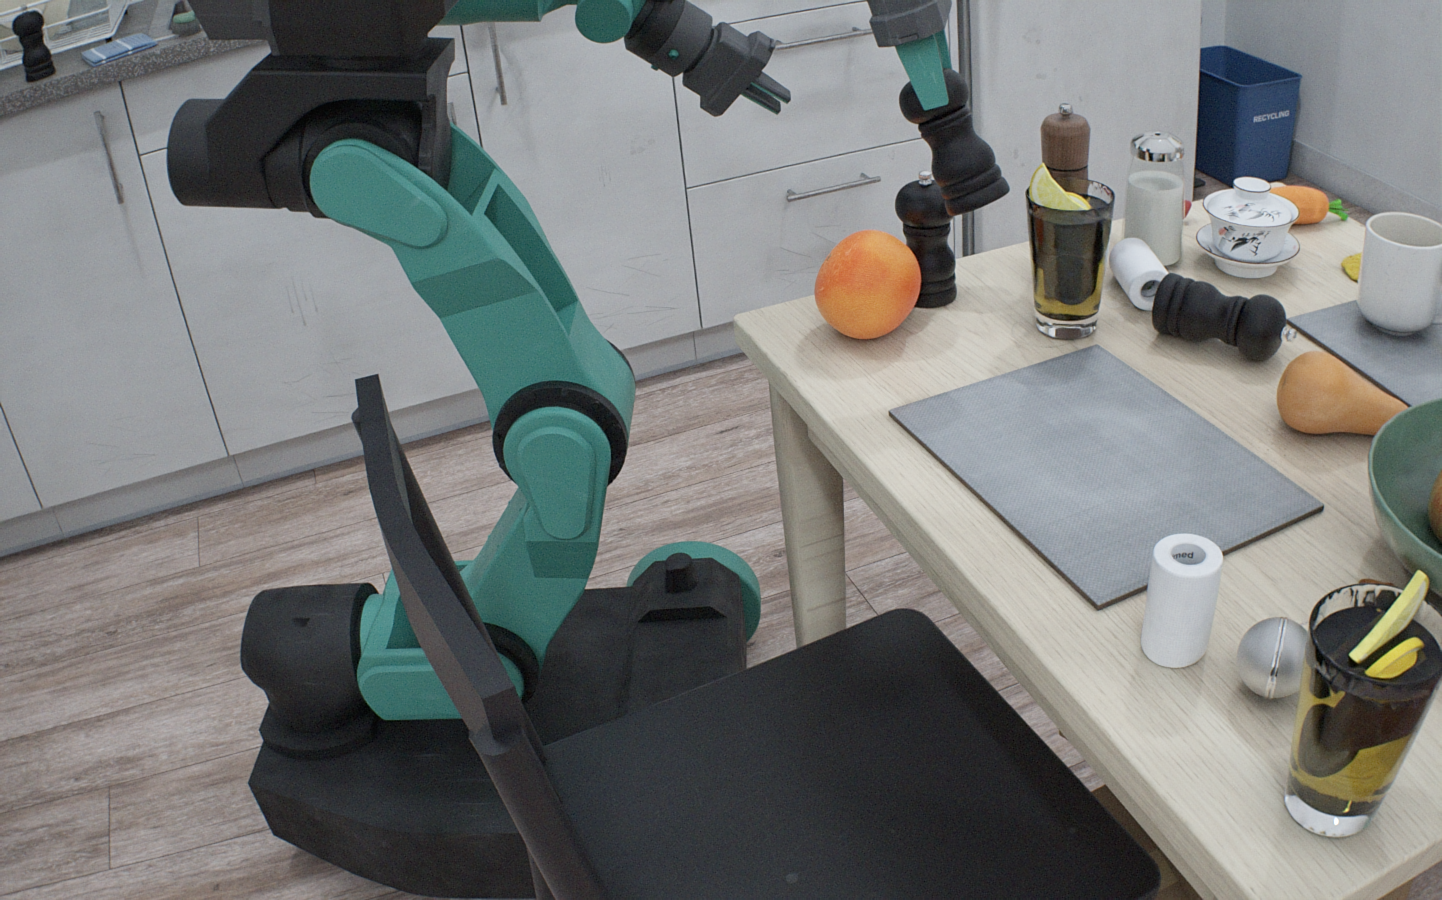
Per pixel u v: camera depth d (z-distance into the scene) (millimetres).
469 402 2547
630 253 2449
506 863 1460
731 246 2520
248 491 2435
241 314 2221
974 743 1111
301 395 2337
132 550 2291
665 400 2579
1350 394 928
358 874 1537
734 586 1765
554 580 1450
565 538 1360
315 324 2284
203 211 2107
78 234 2036
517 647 1487
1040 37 2495
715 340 2685
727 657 1630
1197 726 724
